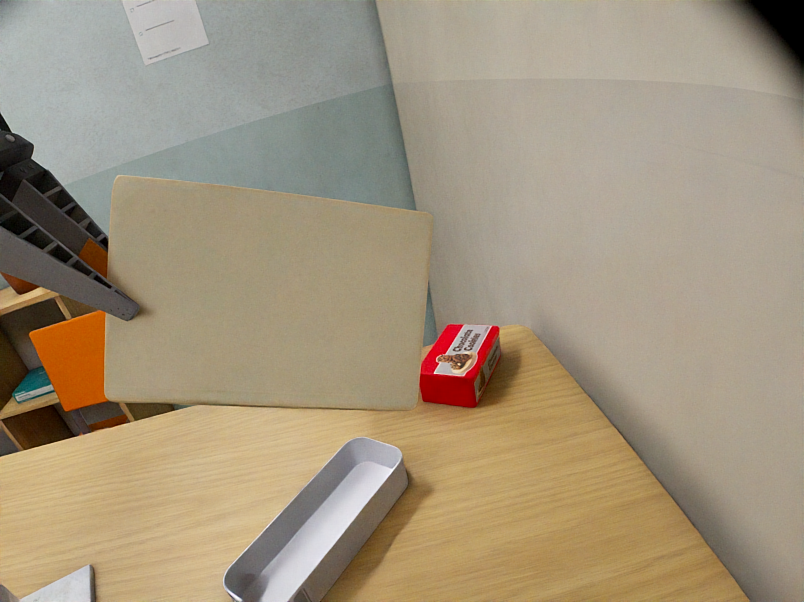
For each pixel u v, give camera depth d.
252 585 0.450
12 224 0.247
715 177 0.295
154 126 1.431
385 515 0.485
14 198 0.266
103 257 0.291
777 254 0.261
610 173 0.425
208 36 1.310
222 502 0.563
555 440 0.518
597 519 0.425
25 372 1.811
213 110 1.426
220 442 0.664
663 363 0.423
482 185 0.832
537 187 0.601
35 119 1.368
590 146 0.445
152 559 0.513
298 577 0.446
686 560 0.369
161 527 0.551
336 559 0.429
